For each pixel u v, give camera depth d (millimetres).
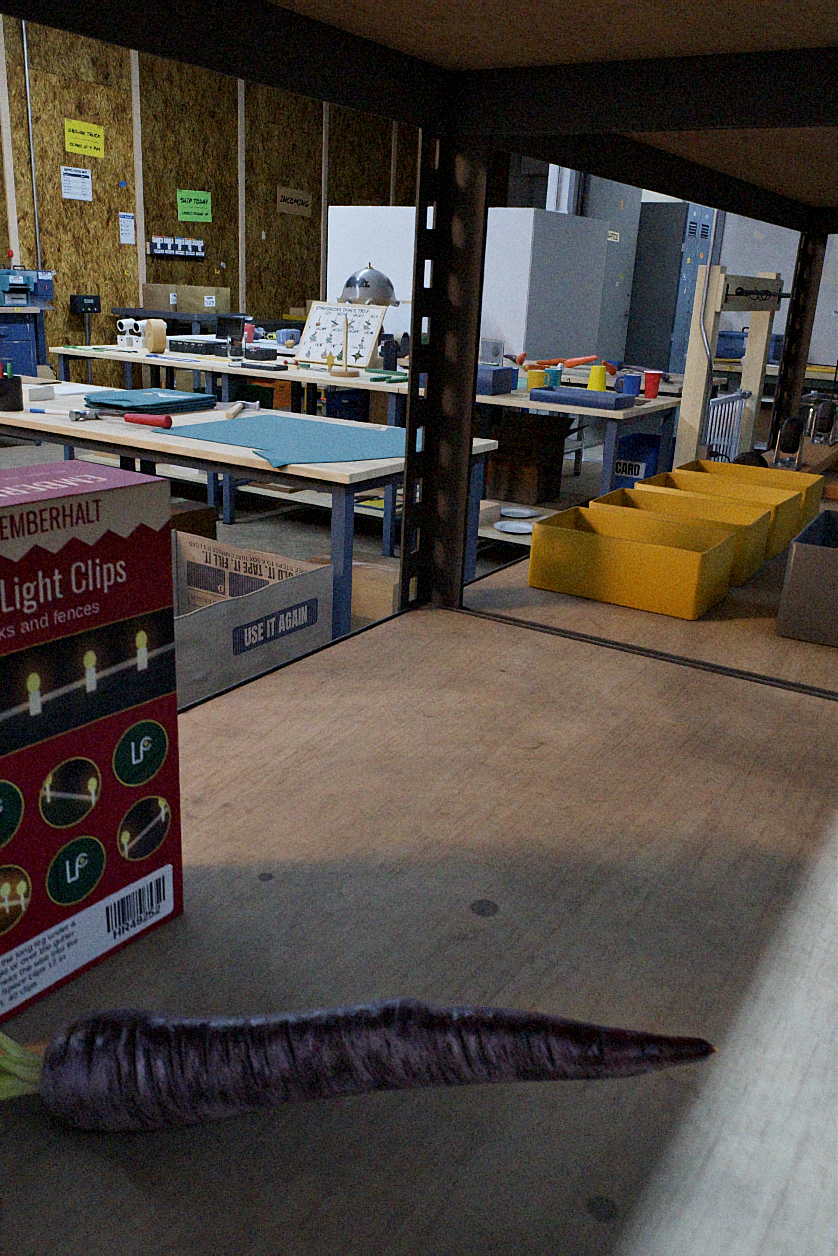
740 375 5984
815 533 910
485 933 439
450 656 759
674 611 871
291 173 9605
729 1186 321
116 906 408
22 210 7308
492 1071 313
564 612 873
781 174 1282
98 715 379
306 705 661
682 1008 399
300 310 9796
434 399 826
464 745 615
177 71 8221
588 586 908
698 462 1315
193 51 541
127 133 7936
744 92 647
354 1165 322
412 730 632
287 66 602
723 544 888
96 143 7714
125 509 367
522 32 617
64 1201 305
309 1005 391
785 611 829
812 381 5783
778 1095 358
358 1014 323
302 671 716
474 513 3033
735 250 6475
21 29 7013
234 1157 323
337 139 10063
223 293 7918
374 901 458
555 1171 323
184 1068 314
